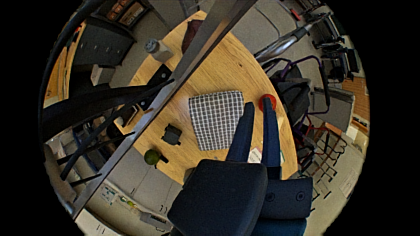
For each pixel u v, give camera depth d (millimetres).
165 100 219
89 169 576
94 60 440
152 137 357
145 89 217
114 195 533
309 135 557
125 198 624
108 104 113
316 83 807
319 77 749
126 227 386
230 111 234
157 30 806
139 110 321
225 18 66
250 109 107
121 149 210
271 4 464
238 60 246
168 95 206
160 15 445
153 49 166
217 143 272
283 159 362
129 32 775
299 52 714
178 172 417
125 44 704
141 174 1035
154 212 703
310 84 183
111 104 121
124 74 1017
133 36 812
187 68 153
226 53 242
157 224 622
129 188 735
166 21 563
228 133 257
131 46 870
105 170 153
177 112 314
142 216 676
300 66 793
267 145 58
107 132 977
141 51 908
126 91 151
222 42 231
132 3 332
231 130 249
